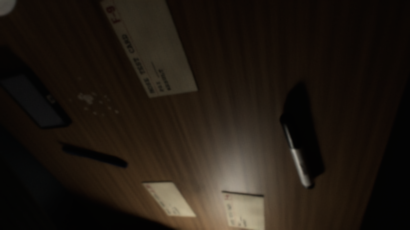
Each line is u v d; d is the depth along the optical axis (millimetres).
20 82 344
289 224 426
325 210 371
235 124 303
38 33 291
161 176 434
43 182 543
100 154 440
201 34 237
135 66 283
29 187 513
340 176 314
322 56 220
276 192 374
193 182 419
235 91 271
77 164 490
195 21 230
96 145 423
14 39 308
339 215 370
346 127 263
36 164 530
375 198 1574
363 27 196
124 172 461
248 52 236
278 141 303
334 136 275
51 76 336
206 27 231
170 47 253
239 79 259
